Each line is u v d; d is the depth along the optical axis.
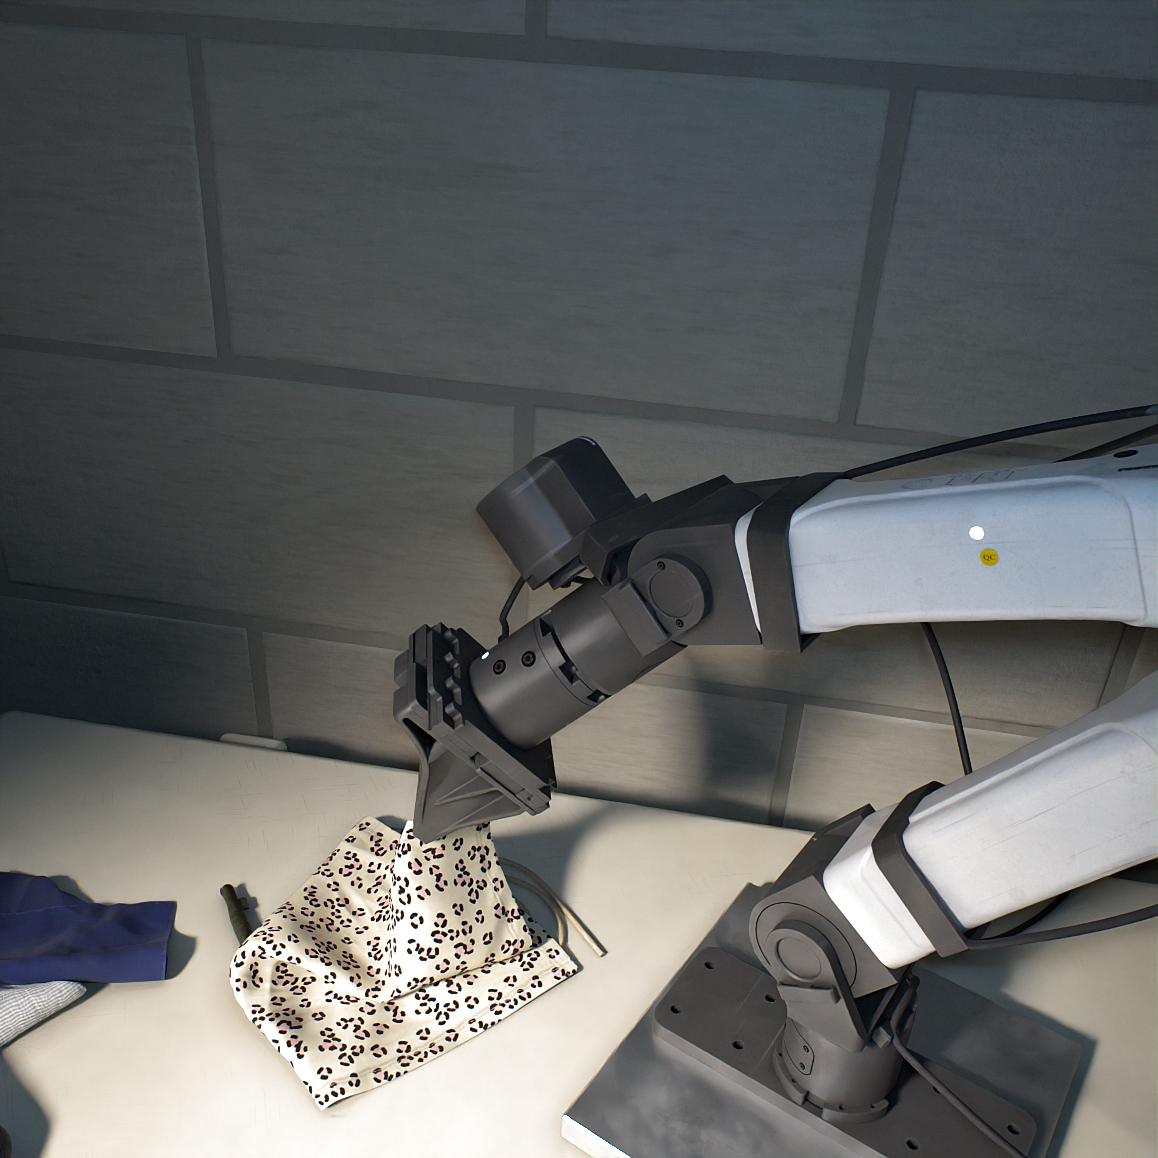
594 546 0.543
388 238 0.775
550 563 0.570
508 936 0.696
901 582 0.461
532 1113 0.620
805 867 0.569
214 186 0.780
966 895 0.500
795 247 0.732
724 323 0.763
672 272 0.753
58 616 0.985
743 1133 0.596
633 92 0.705
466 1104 0.623
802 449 0.795
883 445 0.784
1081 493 0.406
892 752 0.902
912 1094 0.609
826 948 0.542
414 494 0.867
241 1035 0.654
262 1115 0.611
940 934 0.505
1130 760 0.429
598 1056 0.653
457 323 0.795
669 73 0.696
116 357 0.856
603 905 0.755
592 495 0.561
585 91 0.709
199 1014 0.665
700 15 0.677
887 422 0.775
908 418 0.771
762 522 0.484
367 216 0.770
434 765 0.627
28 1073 0.626
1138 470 0.402
